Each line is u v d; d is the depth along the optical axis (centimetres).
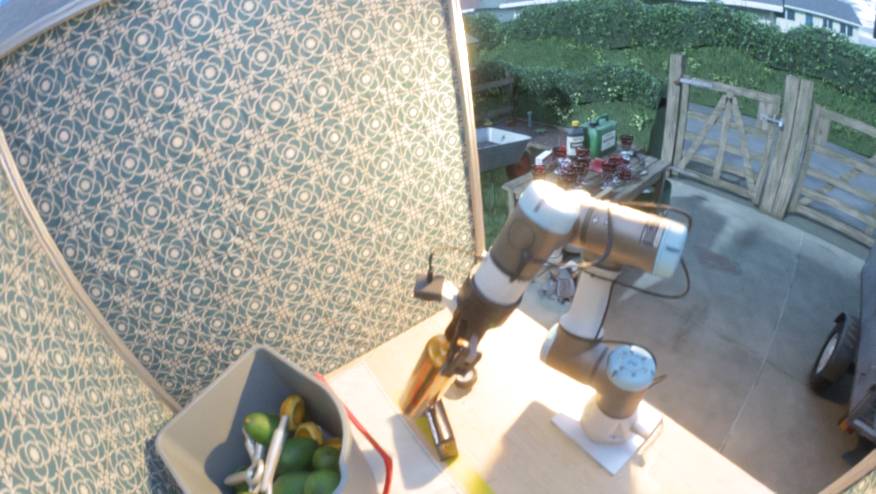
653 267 33.5
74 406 34.1
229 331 69.5
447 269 98.4
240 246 64.6
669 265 31.8
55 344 36.1
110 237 49.5
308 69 59.0
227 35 49.1
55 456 24.8
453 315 53.4
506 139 331.8
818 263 171.0
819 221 207.0
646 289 201.9
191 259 59.8
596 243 37.9
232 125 55.6
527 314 206.6
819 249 181.4
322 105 63.2
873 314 75.9
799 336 134.5
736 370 136.2
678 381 143.7
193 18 44.8
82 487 26.3
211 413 57.0
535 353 84.6
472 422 71.7
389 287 89.5
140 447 45.8
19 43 27.8
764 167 222.2
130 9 38.4
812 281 161.0
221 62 50.4
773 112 197.3
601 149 198.9
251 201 62.7
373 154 73.1
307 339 81.6
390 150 74.9
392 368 88.4
